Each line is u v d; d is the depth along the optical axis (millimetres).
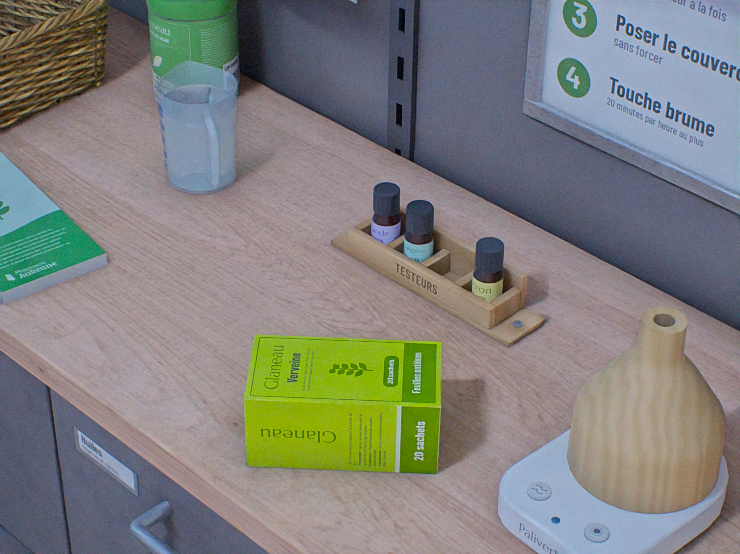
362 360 1189
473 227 1452
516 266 1403
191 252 1413
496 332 1316
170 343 1308
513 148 1447
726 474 1149
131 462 1281
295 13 1587
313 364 1184
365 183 1509
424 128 1522
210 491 1182
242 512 1161
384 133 1567
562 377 1280
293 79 1634
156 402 1248
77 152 1546
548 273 1396
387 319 1339
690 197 1322
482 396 1260
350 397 1154
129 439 1241
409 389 1163
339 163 1537
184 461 1195
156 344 1307
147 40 1735
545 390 1267
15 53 1530
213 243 1425
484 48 1420
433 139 1519
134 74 1673
